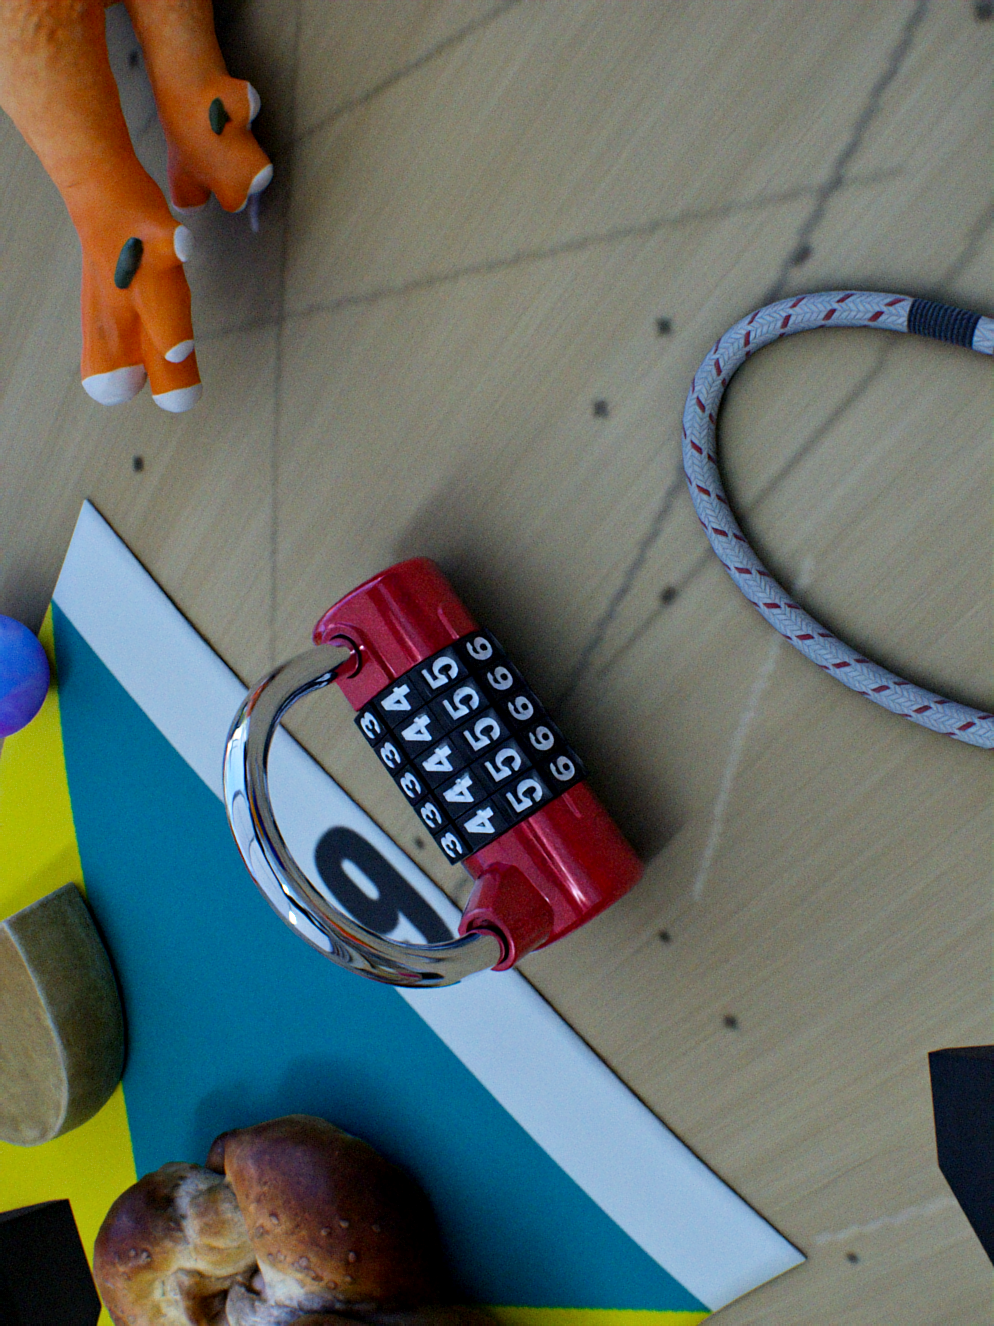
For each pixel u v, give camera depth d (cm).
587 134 23.7
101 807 38.6
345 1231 32.8
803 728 24.9
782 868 26.0
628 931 28.7
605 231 24.1
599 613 26.7
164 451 32.6
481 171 25.2
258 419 30.5
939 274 20.9
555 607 27.3
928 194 20.6
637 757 27.2
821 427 22.9
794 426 23.2
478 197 25.4
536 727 26.4
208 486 32.1
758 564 24.0
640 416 24.9
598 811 26.5
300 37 26.6
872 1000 25.7
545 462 26.4
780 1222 28.7
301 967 35.5
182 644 34.1
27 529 36.9
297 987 35.8
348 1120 36.4
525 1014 31.1
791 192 21.9
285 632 32.0
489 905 24.8
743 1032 27.8
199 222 29.7
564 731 28.1
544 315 25.4
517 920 24.9
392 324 27.5
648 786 27.3
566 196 24.3
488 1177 33.8
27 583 37.7
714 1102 28.8
